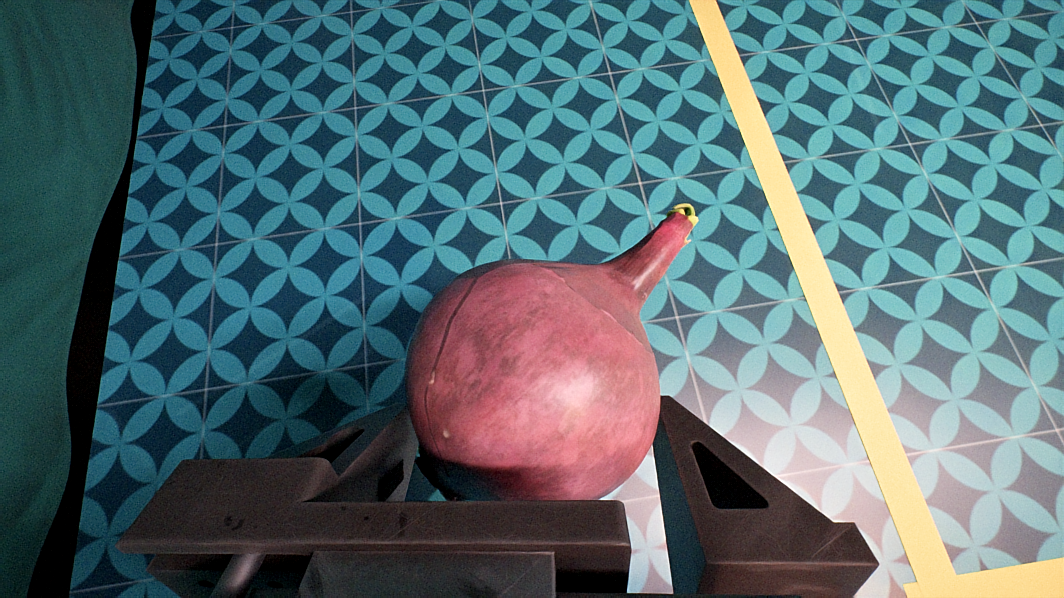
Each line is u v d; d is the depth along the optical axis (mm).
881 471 264
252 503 76
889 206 319
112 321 303
